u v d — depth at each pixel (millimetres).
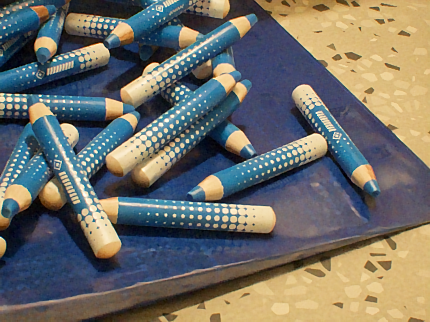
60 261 558
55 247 566
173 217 583
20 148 603
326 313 579
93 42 743
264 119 699
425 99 742
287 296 586
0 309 520
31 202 557
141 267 565
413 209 646
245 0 827
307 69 758
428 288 598
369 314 579
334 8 831
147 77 673
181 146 626
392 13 830
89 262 561
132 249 575
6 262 547
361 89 746
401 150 692
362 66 768
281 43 782
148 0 733
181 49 720
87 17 731
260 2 829
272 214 596
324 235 611
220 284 590
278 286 592
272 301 582
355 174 643
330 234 613
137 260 569
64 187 570
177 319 568
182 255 578
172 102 685
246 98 716
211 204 592
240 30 697
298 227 611
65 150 578
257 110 707
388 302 587
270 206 618
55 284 544
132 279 557
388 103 735
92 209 560
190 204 588
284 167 635
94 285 548
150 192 616
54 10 710
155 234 588
